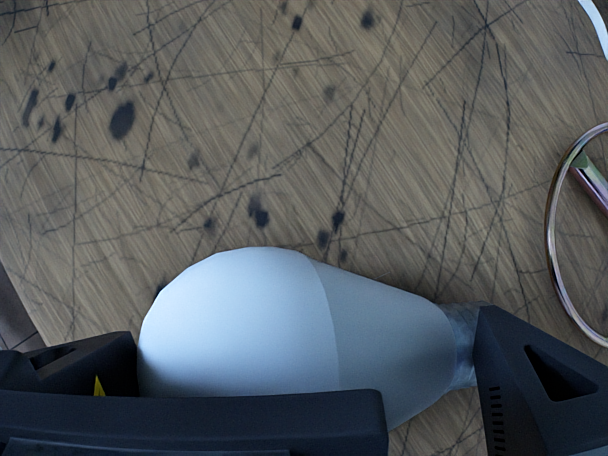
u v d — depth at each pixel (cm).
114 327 14.3
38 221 14.3
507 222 15.9
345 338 9.8
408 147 15.8
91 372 9.0
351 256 15.3
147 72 15.0
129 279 14.5
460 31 16.4
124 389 10.5
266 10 15.7
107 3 15.1
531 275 15.9
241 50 15.4
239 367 8.8
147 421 5.6
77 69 14.8
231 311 9.3
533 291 15.8
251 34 15.5
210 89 15.2
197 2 15.4
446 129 16.0
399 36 16.1
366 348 10.0
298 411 5.6
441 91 16.1
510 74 16.5
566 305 15.1
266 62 15.5
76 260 14.3
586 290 16.1
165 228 14.7
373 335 10.3
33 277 14.1
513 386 8.9
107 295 14.3
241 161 15.1
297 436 5.3
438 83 16.1
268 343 9.0
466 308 13.1
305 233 15.2
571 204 16.3
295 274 10.3
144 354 9.8
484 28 16.5
